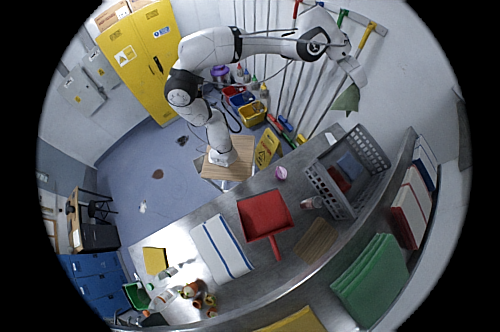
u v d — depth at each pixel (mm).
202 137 1894
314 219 631
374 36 312
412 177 232
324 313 152
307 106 1055
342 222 614
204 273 517
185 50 224
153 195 1535
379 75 431
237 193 692
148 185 1590
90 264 512
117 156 1788
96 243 755
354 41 427
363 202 527
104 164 1719
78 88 599
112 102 1267
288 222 627
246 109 1881
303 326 131
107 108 1256
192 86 293
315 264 225
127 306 569
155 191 1559
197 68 280
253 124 1920
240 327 147
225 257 554
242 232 613
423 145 279
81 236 573
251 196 682
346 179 708
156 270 478
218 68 1802
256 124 1973
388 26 211
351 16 323
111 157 1782
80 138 1080
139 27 612
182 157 1766
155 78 1242
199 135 1909
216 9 1126
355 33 387
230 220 636
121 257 1088
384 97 474
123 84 1222
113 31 436
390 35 236
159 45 937
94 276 459
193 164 1723
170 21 773
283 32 785
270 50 336
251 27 1013
